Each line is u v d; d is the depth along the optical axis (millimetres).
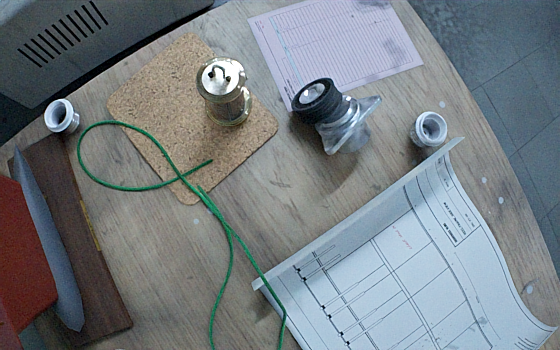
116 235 470
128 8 486
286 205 479
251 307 464
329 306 464
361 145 449
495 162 493
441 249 470
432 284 461
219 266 469
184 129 483
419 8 1378
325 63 501
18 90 495
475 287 463
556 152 1328
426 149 492
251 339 459
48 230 400
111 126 486
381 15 513
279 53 501
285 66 499
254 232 475
